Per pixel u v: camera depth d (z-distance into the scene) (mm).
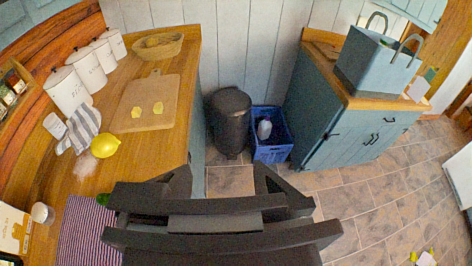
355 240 987
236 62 1160
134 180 406
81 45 636
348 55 628
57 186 360
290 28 962
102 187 383
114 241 51
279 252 52
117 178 405
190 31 913
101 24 763
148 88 619
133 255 50
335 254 942
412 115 773
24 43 295
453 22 1063
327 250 971
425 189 1160
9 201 227
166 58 801
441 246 699
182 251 51
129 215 69
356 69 592
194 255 53
